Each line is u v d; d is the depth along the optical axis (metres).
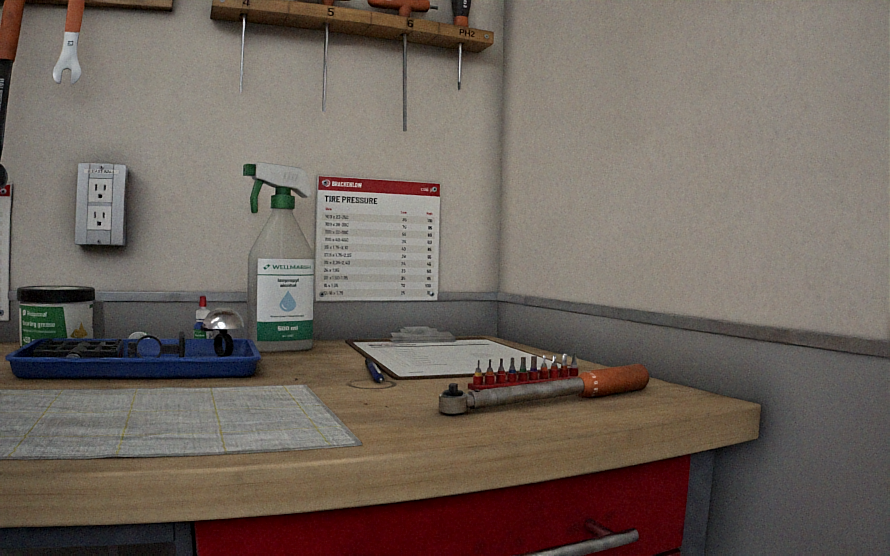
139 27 0.878
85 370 0.603
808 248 0.567
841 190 0.532
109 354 0.654
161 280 0.906
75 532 0.372
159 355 0.695
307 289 0.885
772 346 0.602
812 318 0.561
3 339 0.804
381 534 0.449
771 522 0.586
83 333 0.749
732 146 0.656
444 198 1.097
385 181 1.048
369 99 1.037
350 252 1.026
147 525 0.393
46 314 0.710
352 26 0.981
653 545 0.561
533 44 1.041
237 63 0.945
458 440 0.473
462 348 0.933
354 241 1.028
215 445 0.426
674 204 0.740
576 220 0.927
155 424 0.463
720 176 0.673
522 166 1.072
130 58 0.875
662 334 0.754
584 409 0.578
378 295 1.047
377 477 0.427
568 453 0.492
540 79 1.021
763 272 0.618
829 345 0.538
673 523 0.570
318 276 1.004
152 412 0.499
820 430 0.543
